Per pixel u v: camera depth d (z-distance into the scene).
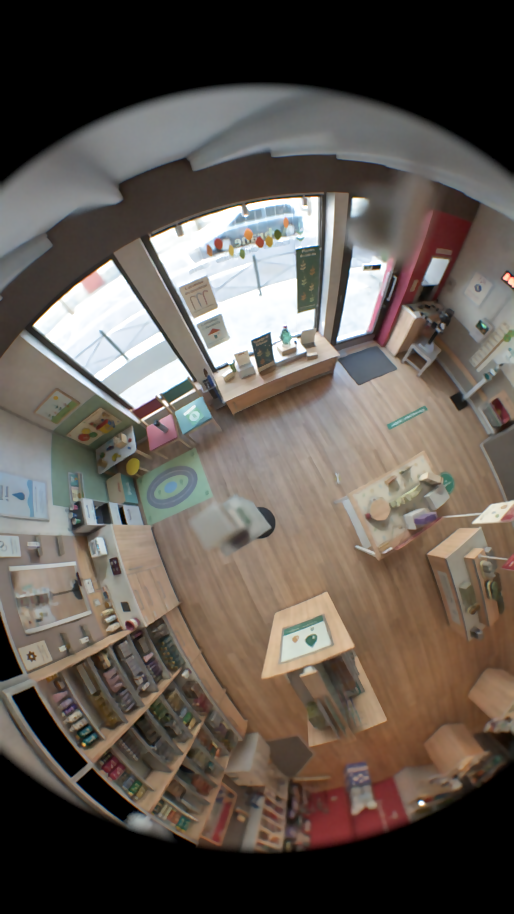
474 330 1.747
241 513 1.377
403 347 2.775
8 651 0.450
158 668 1.578
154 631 1.884
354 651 1.917
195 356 2.221
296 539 2.544
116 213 0.570
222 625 2.366
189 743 1.001
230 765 1.105
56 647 0.900
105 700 0.824
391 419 2.744
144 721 0.928
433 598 2.040
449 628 1.845
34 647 0.713
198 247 1.152
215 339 2.214
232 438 2.990
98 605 1.629
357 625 2.140
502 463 1.991
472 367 2.210
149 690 1.310
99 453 2.603
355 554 2.391
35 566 1.147
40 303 0.797
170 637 1.957
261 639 2.258
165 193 0.585
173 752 0.808
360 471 2.636
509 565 1.022
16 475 1.283
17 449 1.366
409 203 0.126
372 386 2.909
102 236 0.672
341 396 2.932
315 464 2.742
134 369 2.106
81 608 1.398
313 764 1.362
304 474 2.730
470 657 1.570
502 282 0.959
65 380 1.548
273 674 1.097
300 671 1.217
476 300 1.489
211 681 1.940
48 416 1.731
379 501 1.745
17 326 0.790
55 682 0.619
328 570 2.392
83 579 1.647
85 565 1.762
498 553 1.956
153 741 0.799
